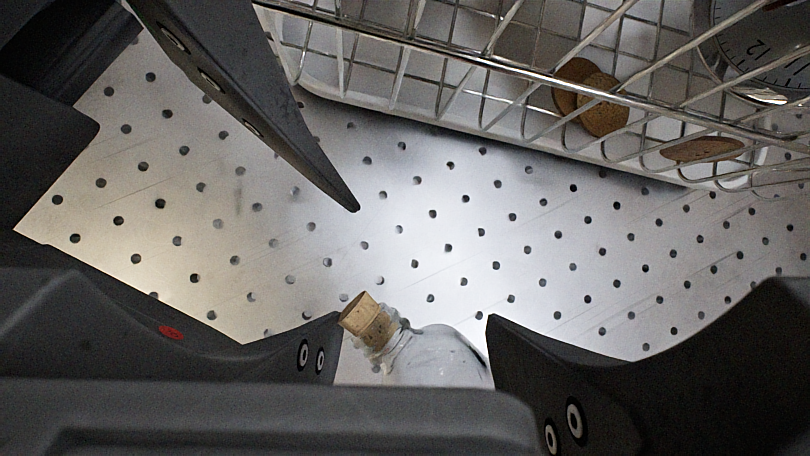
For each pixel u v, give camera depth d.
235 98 0.098
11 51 0.101
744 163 0.255
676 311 0.286
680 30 0.254
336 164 0.256
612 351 0.276
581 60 0.235
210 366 0.059
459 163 0.269
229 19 0.079
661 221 0.289
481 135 0.248
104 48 0.110
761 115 0.144
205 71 0.094
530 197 0.275
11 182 0.103
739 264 0.296
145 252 0.237
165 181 0.241
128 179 0.238
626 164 0.252
